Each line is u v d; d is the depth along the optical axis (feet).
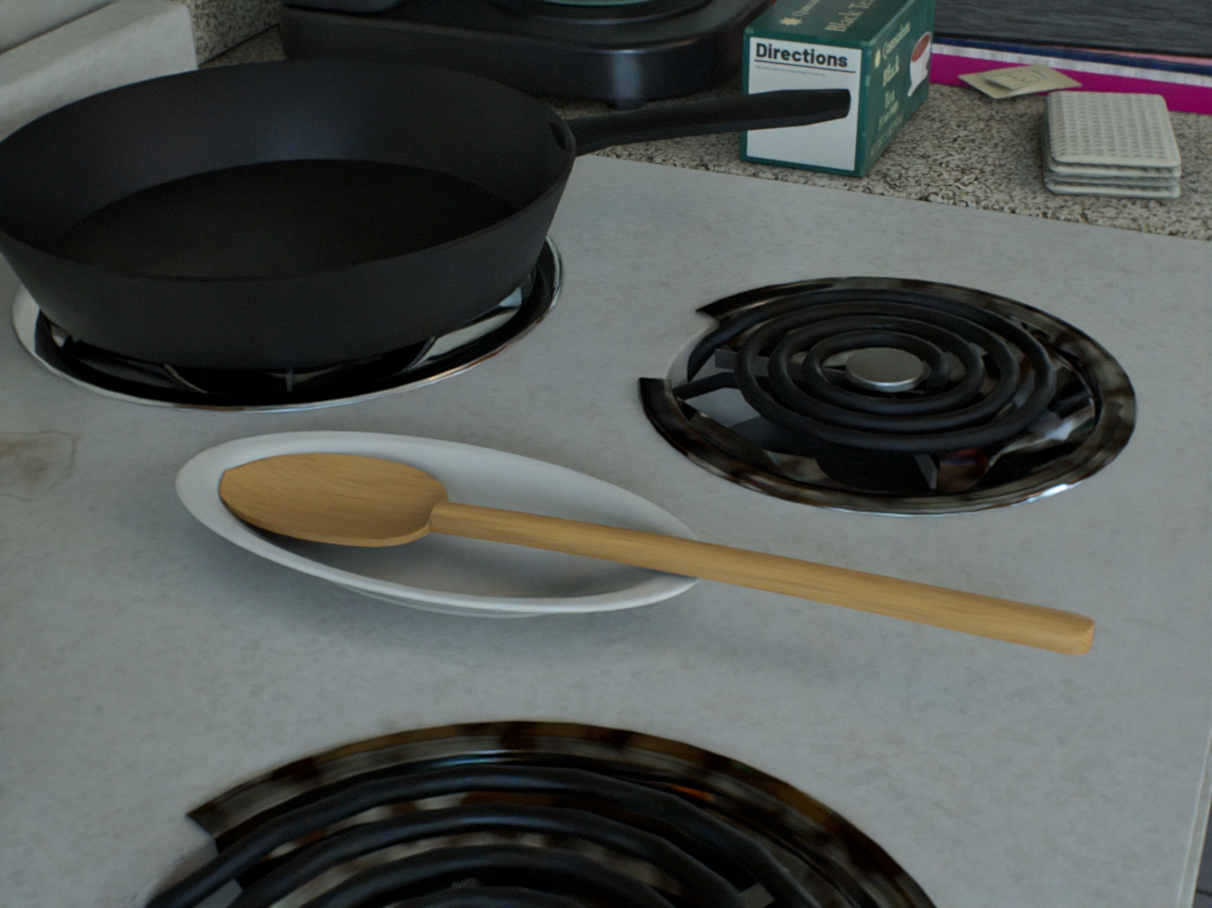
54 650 1.915
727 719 1.801
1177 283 2.666
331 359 2.379
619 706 1.821
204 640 1.927
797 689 1.841
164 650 1.913
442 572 1.993
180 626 1.950
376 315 2.345
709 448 2.254
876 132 3.059
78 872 1.625
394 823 1.624
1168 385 2.393
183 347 2.347
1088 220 2.882
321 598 1.992
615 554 1.911
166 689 1.855
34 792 1.720
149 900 1.620
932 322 2.514
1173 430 2.290
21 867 1.632
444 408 2.364
